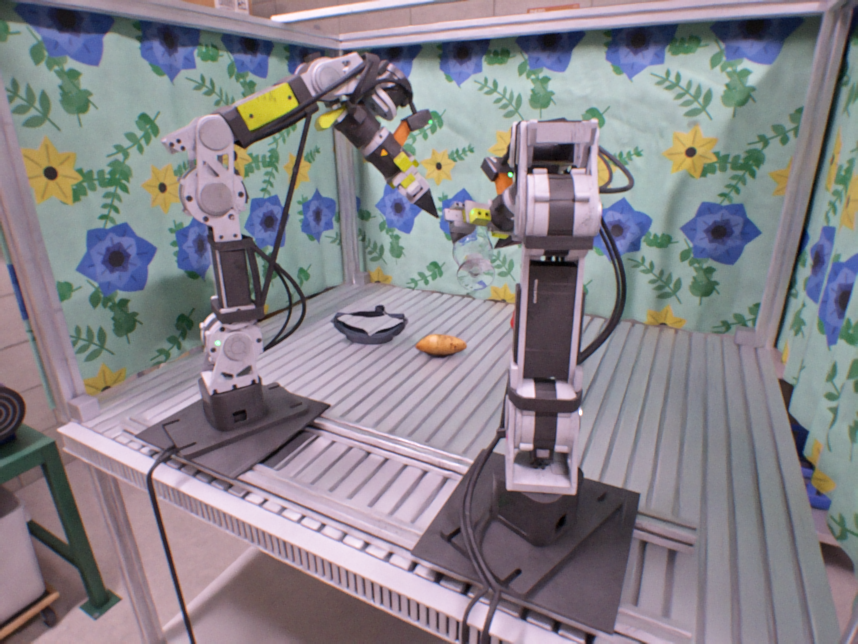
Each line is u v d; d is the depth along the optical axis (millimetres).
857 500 596
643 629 495
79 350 974
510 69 1296
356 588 625
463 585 586
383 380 1059
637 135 1201
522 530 588
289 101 718
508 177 860
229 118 678
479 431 887
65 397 917
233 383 797
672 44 1116
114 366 1042
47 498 2002
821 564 596
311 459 816
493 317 1409
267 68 1284
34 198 865
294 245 1494
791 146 1073
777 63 1040
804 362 880
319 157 1528
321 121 777
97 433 891
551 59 1244
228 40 1176
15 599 1374
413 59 1401
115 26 934
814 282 947
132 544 1079
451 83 1376
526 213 552
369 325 1347
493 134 1369
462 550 579
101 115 947
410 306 1488
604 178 1273
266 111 706
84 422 916
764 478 747
